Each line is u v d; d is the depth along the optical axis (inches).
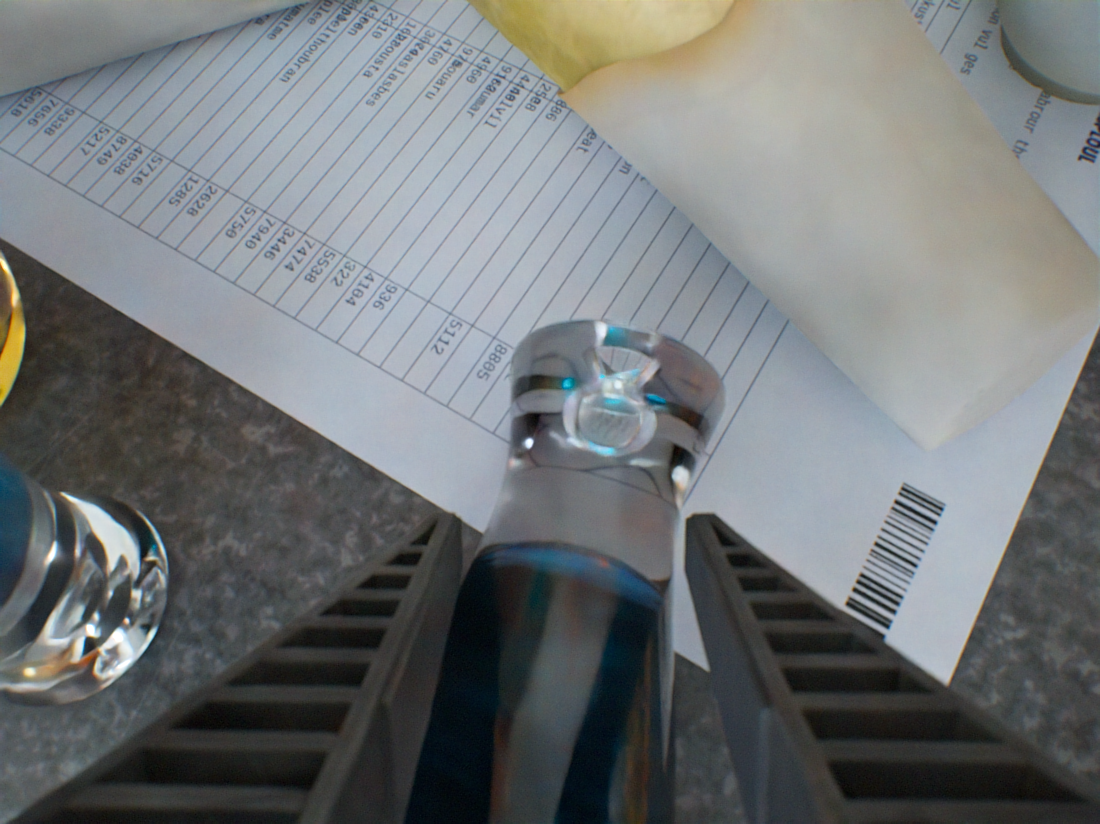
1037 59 8.01
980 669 6.47
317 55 8.99
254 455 7.32
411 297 7.84
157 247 8.14
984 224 5.88
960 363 5.86
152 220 8.26
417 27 9.09
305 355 7.66
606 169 8.31
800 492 7.03
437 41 9.00
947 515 6.91
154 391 7.58
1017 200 6.08
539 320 7.71
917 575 6.74
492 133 8.52
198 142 8.60
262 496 7.18
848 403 7.31
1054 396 7.27
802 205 6.21
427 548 5.22
